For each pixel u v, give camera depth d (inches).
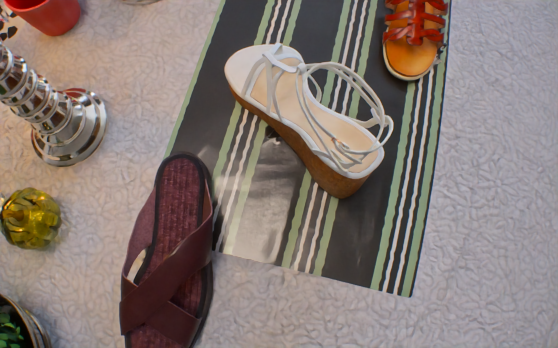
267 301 20.27
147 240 20.06
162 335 19.04
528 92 22.71
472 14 24.42
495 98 22.73
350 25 24.40
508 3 24.58
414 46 23.18
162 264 17.52
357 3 24.84
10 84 16.42
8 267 21.15
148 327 19.14
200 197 20.43
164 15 25.17
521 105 22.51
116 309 20.39
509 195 21.09
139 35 24.84
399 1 22.10
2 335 15.60
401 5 23.82
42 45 25.04
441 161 21.87
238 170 22.16
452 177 21.58
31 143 22.73
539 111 22.33
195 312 19.30
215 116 23.07
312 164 19.98
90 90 23.93
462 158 21.85
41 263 21.17
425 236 20.80
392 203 21.33
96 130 22.47
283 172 22.03
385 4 22.97
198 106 23.29
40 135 21.64
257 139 22.59
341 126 18.22
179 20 25.01
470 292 19.82
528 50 23.52
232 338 19.82
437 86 23.07
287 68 18.38
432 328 19.47
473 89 22.96
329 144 17.89
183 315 17.96
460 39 23.94
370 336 19.56
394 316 19.77
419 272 20.30
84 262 21.12
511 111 22.44
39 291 20.74
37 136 22.20
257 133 22.68
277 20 24.67
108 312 20.36
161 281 17.53
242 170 22.15
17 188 22.41
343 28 24.33
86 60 24.53
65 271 21.01
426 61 22.79
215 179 22.08
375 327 19.67
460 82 23.12
